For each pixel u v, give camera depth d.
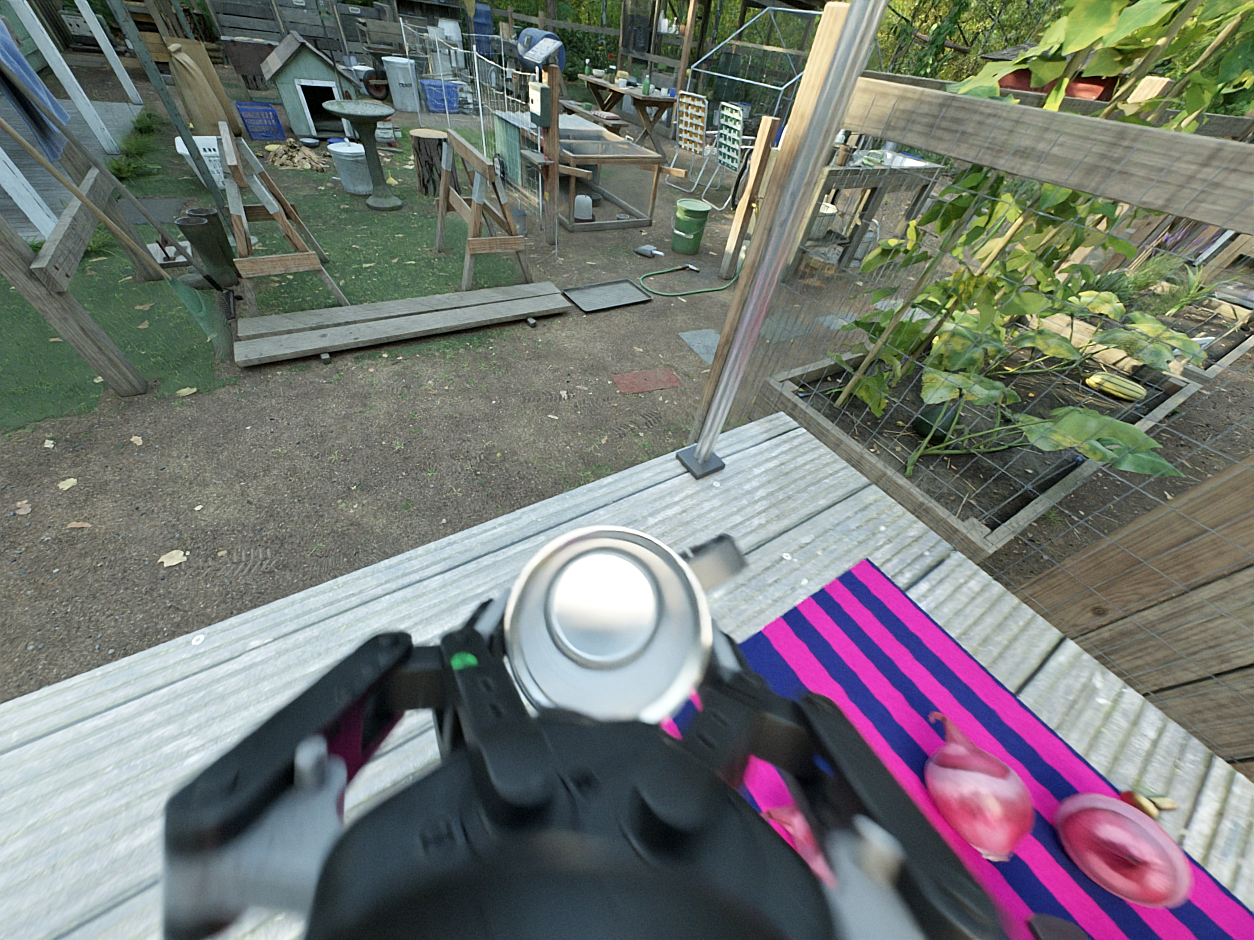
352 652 0.109
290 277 2.765
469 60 10.981
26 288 1.533
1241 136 2.656
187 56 4.150
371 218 3.605
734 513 0.624
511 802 0.067
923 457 1.421
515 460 1.888
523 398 2.192
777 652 0.484
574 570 0.224
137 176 3.641
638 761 0.088
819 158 0.385
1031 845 0.389
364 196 3.954
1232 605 0.746
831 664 0.482
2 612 1.251
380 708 0.113
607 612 0.221
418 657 0.119
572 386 2.309
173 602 1.320
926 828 0.081
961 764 0.373
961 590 0.575
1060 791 0.421
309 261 2.318
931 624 0.531
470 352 2.422
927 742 0.438
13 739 0.364
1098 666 0.522
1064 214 1.186
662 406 2.277
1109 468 2.338
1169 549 0.787
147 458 1.676
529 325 2.686
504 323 2.682
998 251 1.317
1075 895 0.369
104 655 1.204
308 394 2.031
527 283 3.105
